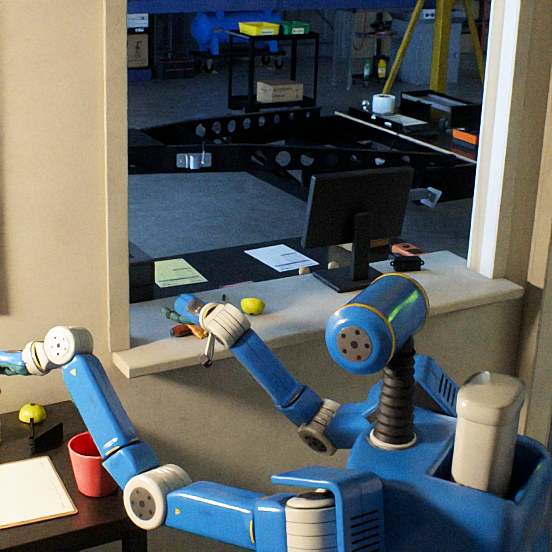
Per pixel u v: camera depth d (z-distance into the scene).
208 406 2.564
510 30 2.701
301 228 6.607
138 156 5.562
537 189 2.911
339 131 7.264
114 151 2.214
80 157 2.190
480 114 7.080
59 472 2.057
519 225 2.918
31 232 2.186
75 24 2.092
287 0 10.665
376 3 11.227
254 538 1.625
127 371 2.308
